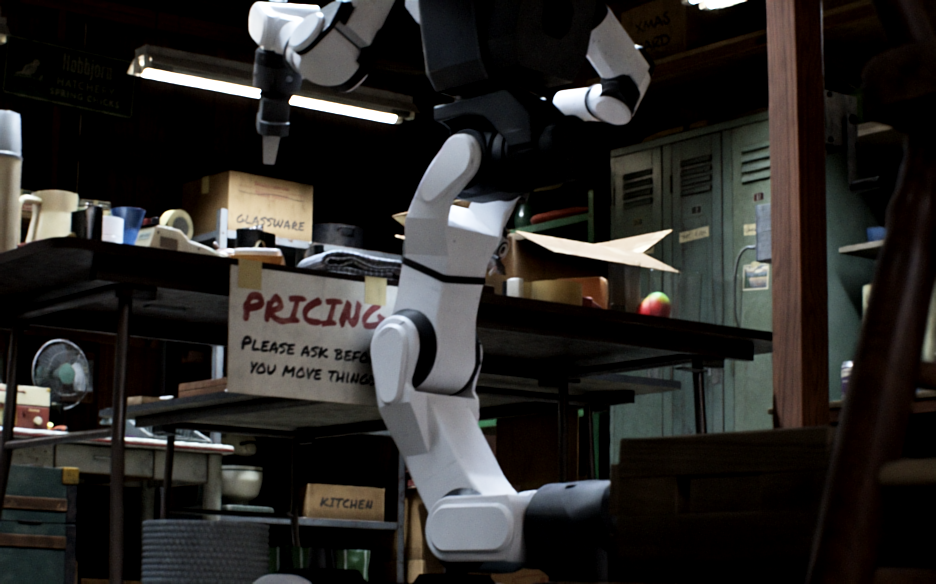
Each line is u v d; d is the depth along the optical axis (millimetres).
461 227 3629
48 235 4009
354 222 9093
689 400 7058
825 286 4307
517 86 3612
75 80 8189
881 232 6776
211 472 7663
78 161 8253
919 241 1141
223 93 8737
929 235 1144
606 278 4534
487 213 3721
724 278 6983
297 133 8907
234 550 3846
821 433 1805
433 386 3644
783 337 4285
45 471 5489
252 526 3882
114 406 3542
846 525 1117
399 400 3592
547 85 3647
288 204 8296
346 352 3677
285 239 8194
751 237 6895
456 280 3629
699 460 1923
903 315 1132
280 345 3592
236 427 6310
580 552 3305
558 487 3399
